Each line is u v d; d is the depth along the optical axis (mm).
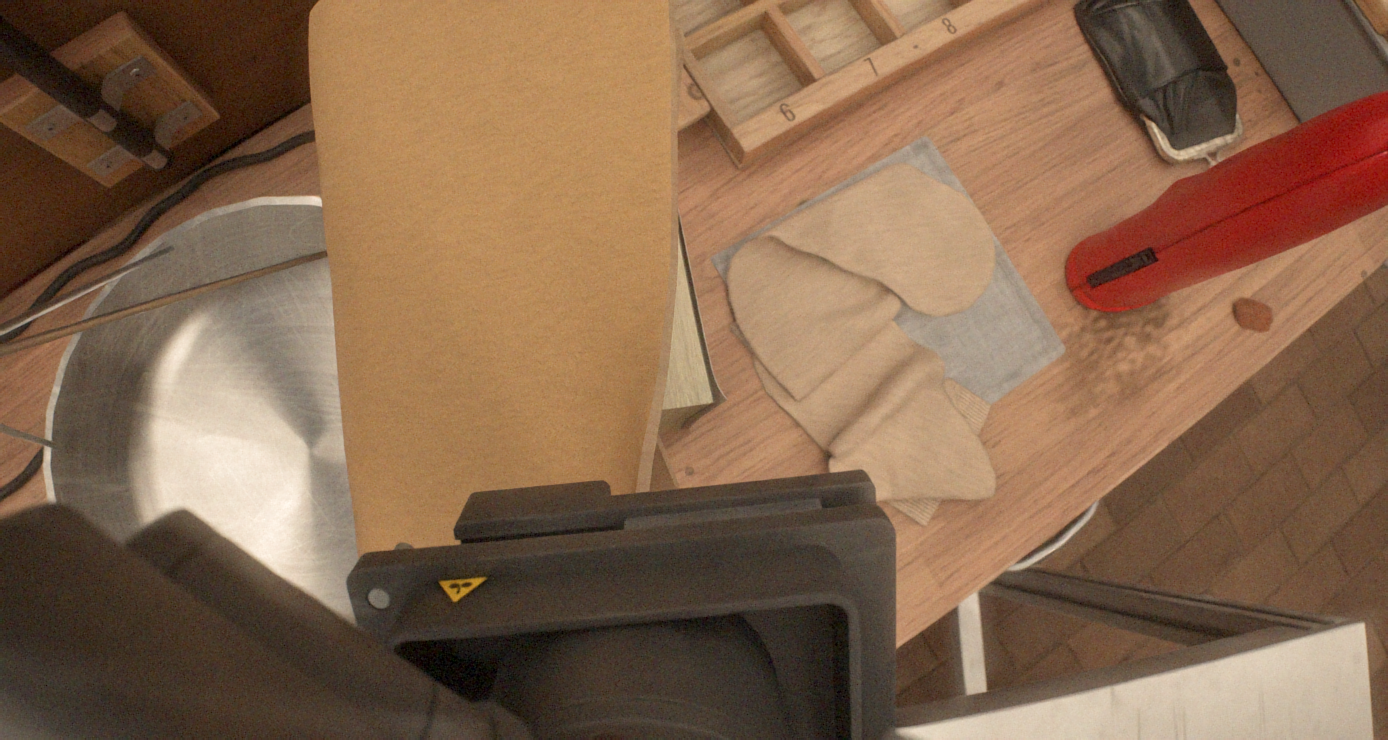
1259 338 584
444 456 287
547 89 260
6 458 479
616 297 246
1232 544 1525
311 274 432
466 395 280
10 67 311
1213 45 590
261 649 71
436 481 290
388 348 297
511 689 141
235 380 429
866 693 174
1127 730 530
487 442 276
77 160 408
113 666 52
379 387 302
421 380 290
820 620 167
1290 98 603
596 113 252
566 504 180
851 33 565
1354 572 1554
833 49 562
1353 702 552
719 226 546
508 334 269
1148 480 1517
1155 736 531
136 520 402
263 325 432
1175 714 535
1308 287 594
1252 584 1521
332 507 431
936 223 559
